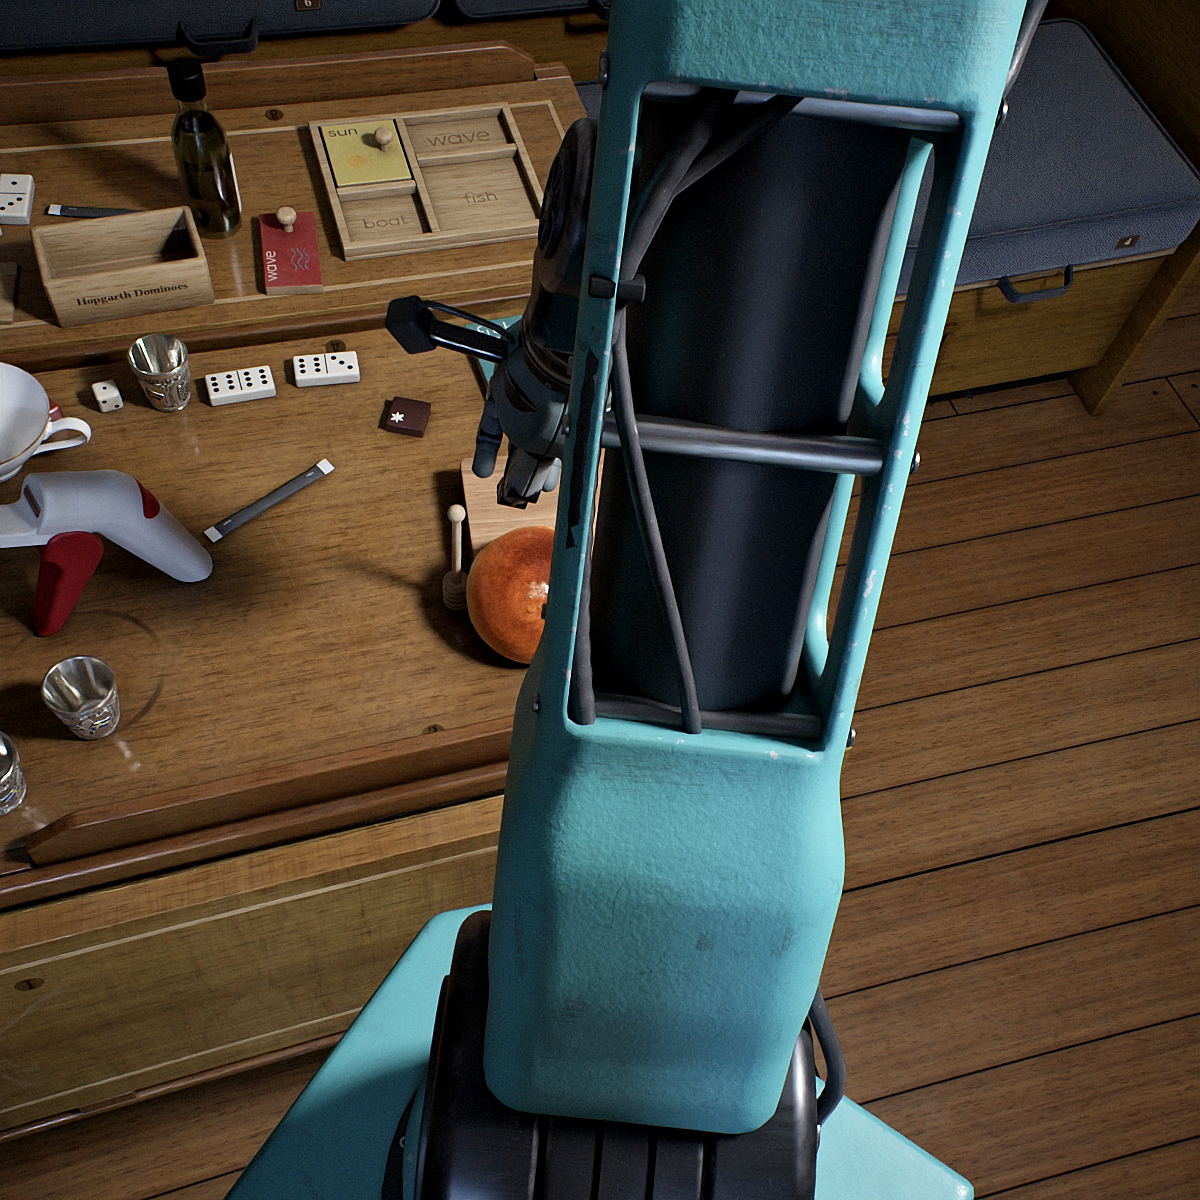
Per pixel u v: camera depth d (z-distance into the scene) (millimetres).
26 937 823
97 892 843
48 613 894
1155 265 1890
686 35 244
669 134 273
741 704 318
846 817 1678
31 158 1175
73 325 1069
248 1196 563
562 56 1858
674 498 296
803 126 260
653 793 313
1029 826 1693
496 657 932
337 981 993
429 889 922
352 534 981
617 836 314
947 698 1789
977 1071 1518
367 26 1669
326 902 891
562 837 314
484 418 738
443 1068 380
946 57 245
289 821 851
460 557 908
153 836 838
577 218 515
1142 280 1911
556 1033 345
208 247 1135
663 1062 351
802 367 282
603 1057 351
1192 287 2283
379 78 1254
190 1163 1400
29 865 823
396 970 619
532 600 881
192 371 1056
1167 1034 1563
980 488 2001
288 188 1185
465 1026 384
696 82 248
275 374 1062
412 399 1046
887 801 1695
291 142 1219
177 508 981
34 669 898
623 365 275
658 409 291
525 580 881
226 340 1085
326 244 1150
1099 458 2053
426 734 851
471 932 415
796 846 315
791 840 315
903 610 1864
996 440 2058
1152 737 1782
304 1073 1455
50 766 860
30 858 827
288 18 1630
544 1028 344
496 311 1139
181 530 907
